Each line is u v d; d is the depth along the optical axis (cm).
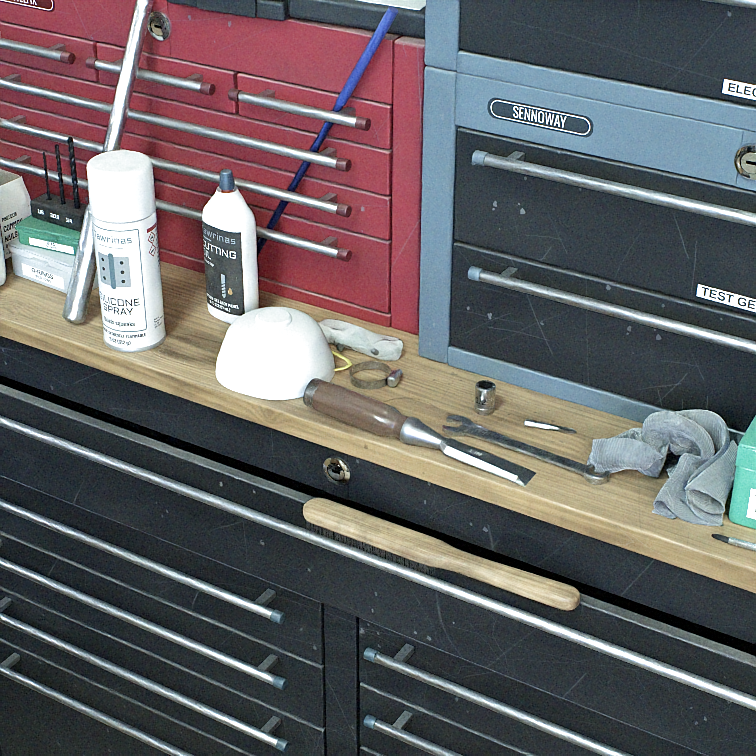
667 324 133.2
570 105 131.9
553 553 135.9
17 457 168.5
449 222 144.4
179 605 168.6
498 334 147.1
